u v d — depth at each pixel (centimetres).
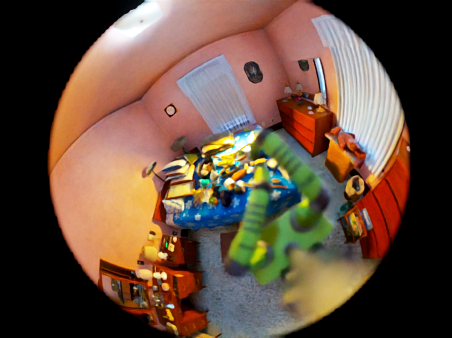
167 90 162.8
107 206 60.0
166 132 231.6
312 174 33.3
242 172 123.5
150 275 41.0
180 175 158.8
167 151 219.0
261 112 221.5
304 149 175.5
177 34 43.7
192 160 182.7
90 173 46.5
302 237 37.2
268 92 187.7
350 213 51.8
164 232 127.4
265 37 93.5
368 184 49.6
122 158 106.1
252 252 30.2
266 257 36.0
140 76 81.2
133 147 132.1
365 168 55.7
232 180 119.0
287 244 38.5
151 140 179.4
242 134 192.2
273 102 204.0
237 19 43.8
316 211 30.2
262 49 117.0
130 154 123.2
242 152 95.9
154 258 69.9
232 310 38.0
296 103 151.5
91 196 40.5
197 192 133.0
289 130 206.2
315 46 39.1
